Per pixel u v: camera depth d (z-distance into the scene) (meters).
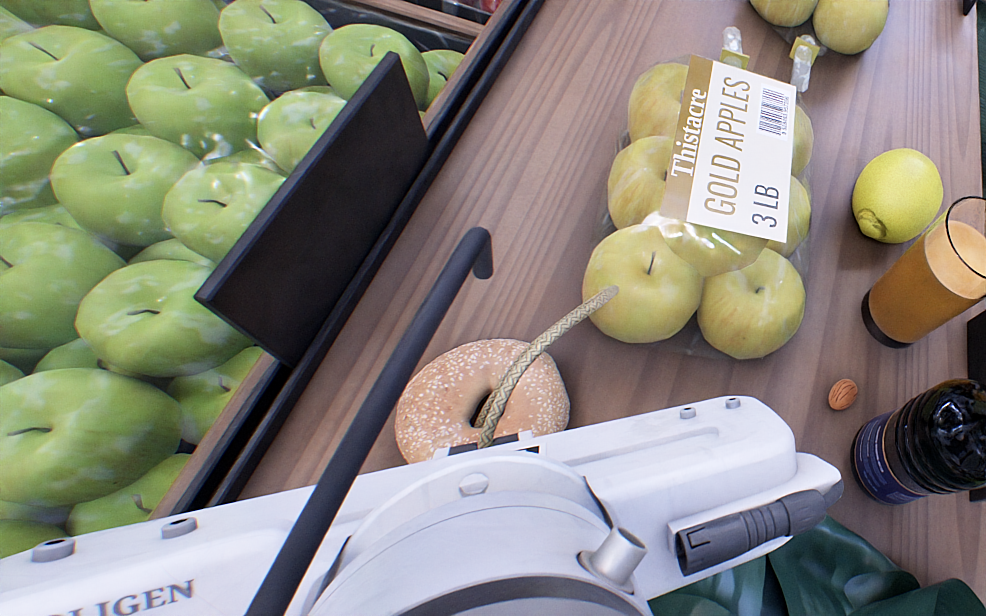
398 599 0.087
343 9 0.531
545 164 0.420
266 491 0.283
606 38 0.495
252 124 0.426
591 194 0.423
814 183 0.514
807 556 0.355
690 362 0.396
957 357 0.489
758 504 0.170
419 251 0.360
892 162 0.472
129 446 0.315
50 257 0.330
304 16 0.458
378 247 0.339
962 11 0.746
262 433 0.282
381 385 0.093
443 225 0.372
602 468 0.170
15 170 0.359
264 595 0.076
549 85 0.451
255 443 0.279
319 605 0.102
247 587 0.116
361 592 0.094
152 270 0.339
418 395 0.305
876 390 0.444
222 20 0.435
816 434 0.408
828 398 0.425
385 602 0.087
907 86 0.630
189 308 0.340
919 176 0.468
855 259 0.493
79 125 0.401
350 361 0.320
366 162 0.307
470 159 0.399
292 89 0.472
